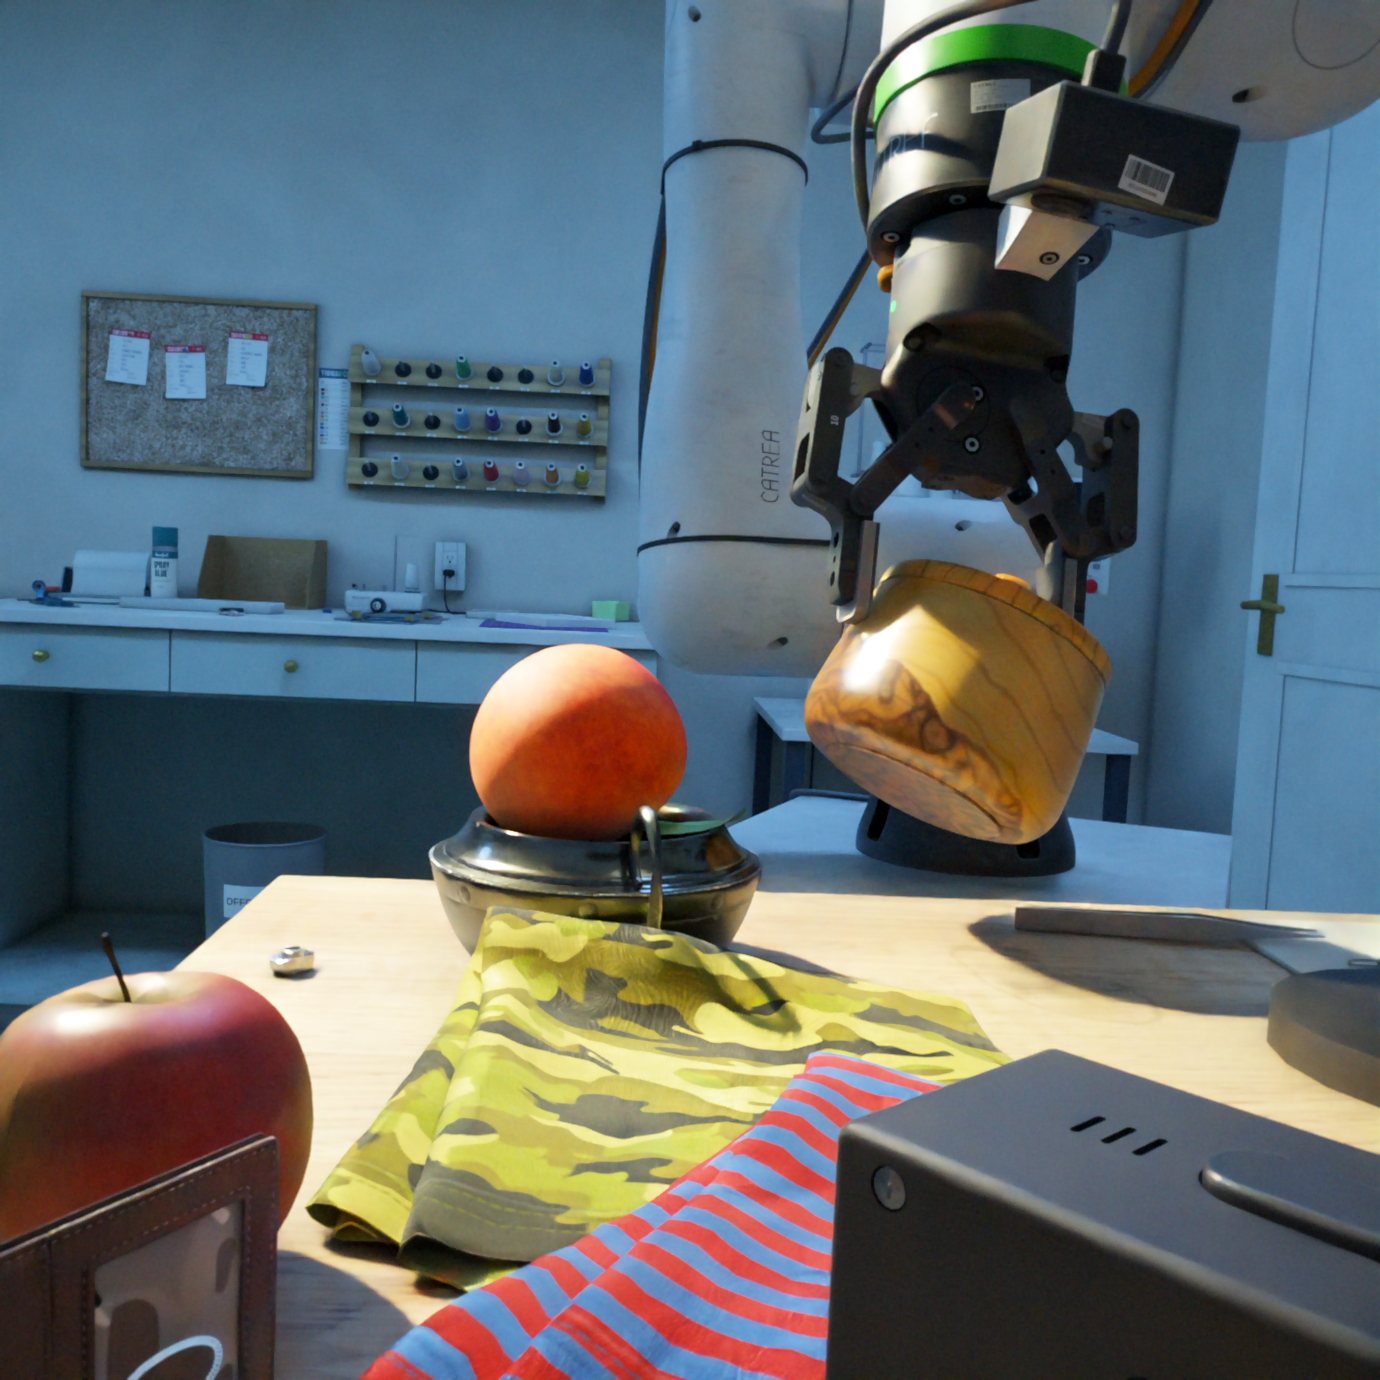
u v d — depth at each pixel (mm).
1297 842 2461
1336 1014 420
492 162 3429
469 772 3544
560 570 3521
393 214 3429
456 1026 376
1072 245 516
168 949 3217
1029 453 545
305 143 3406
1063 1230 140
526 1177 293
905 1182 155
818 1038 387
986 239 535
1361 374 2330
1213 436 3301
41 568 3465
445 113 3414
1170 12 570
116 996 263
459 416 3369
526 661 472
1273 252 3032
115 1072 233
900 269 560
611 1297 215
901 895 852
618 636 2804
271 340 3431
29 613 2750
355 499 3484
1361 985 453
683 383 917
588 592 3529
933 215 553
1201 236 3427
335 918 529
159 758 3507
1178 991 484
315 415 3462
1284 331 2546
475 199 3435
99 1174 228
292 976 454
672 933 407
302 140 3405
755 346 915
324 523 3486
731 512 895
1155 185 455
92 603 3086
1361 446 2324
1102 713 3614
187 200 3406
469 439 3460
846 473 3532
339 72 3396
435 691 2813
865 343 3506
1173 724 3466
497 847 444
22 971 3008
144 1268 179
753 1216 252
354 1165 294
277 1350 242
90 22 3361
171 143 3393
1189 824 3343
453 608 3518
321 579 3416
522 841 440
